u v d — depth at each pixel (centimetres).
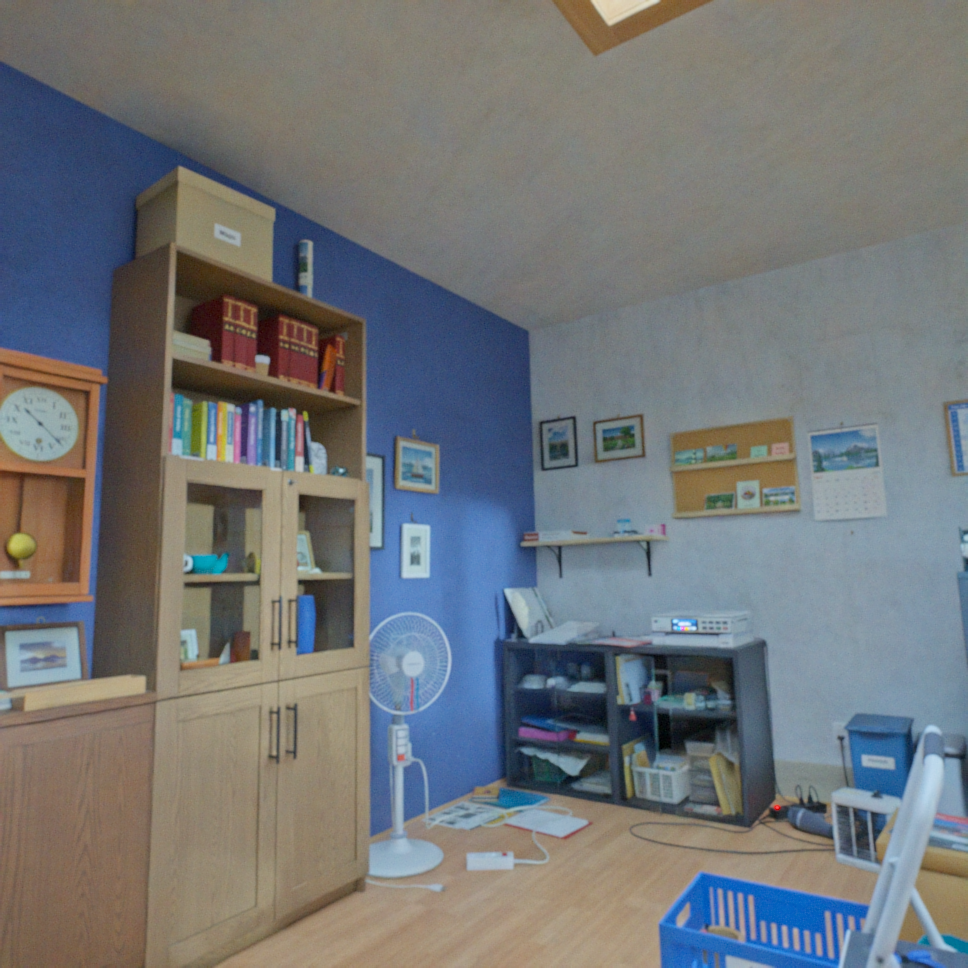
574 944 205.0
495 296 384.5
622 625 385.7
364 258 323.0
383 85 218.1
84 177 220.8
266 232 237.9
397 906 231.5
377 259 330.2
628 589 385.8
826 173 272.7
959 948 144.6
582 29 195.3
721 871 252.4
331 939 211.3
